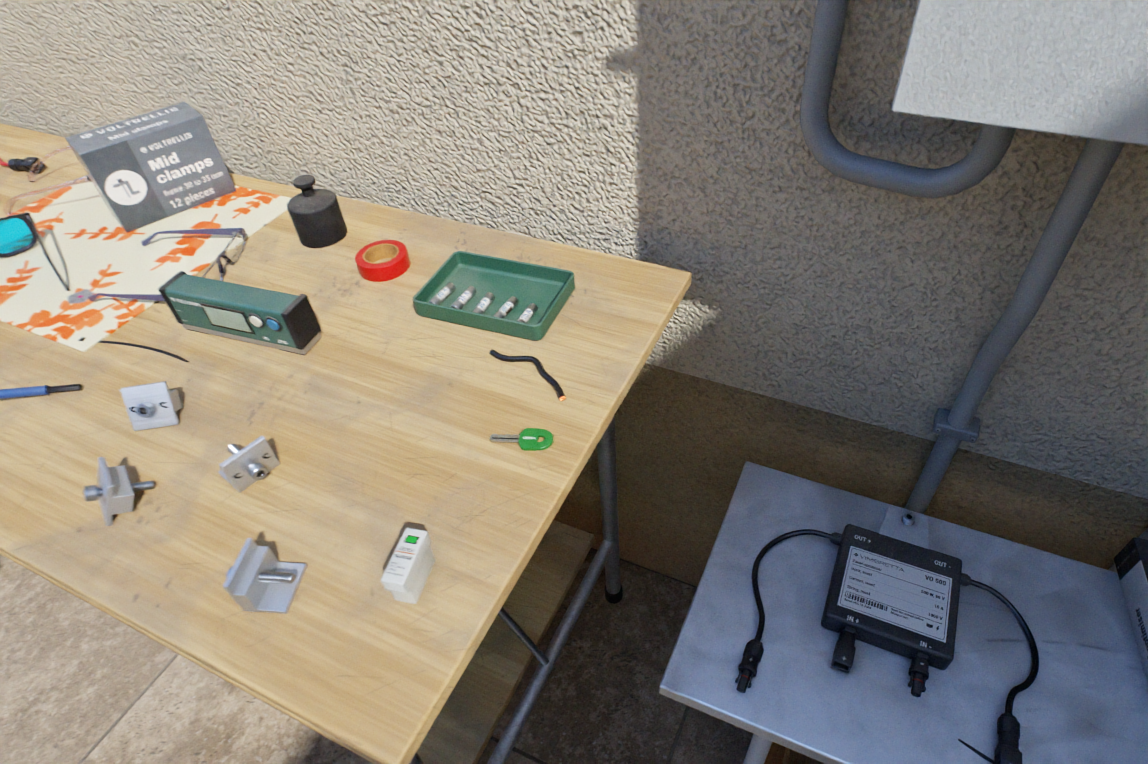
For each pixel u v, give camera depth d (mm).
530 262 795
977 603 730
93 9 954
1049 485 802
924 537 759
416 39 765
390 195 950
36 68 1103
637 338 690
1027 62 375
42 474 595
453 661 459
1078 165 523
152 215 894
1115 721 638
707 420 982
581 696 1166
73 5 966
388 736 426
